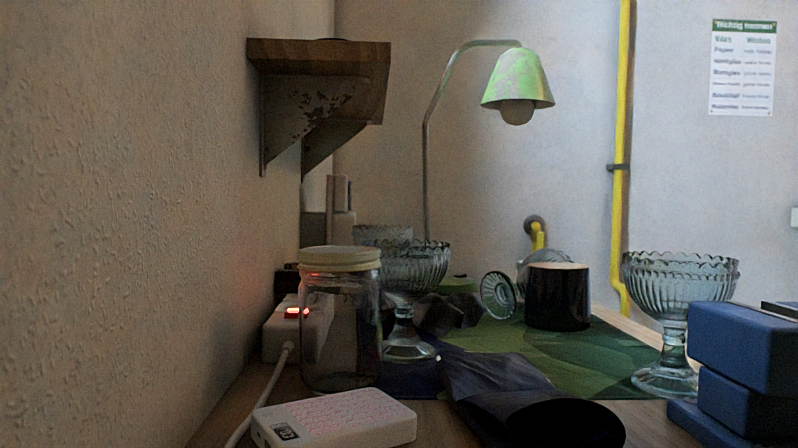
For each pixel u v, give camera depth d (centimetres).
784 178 174.5
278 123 60.6
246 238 54.3
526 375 46.7
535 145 170.2
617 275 169.5
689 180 173.1
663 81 170.9
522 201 171.1
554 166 170.9
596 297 173.9
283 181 76.1
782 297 176.8
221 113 44.6
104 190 25.4
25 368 19.7
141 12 29.0
